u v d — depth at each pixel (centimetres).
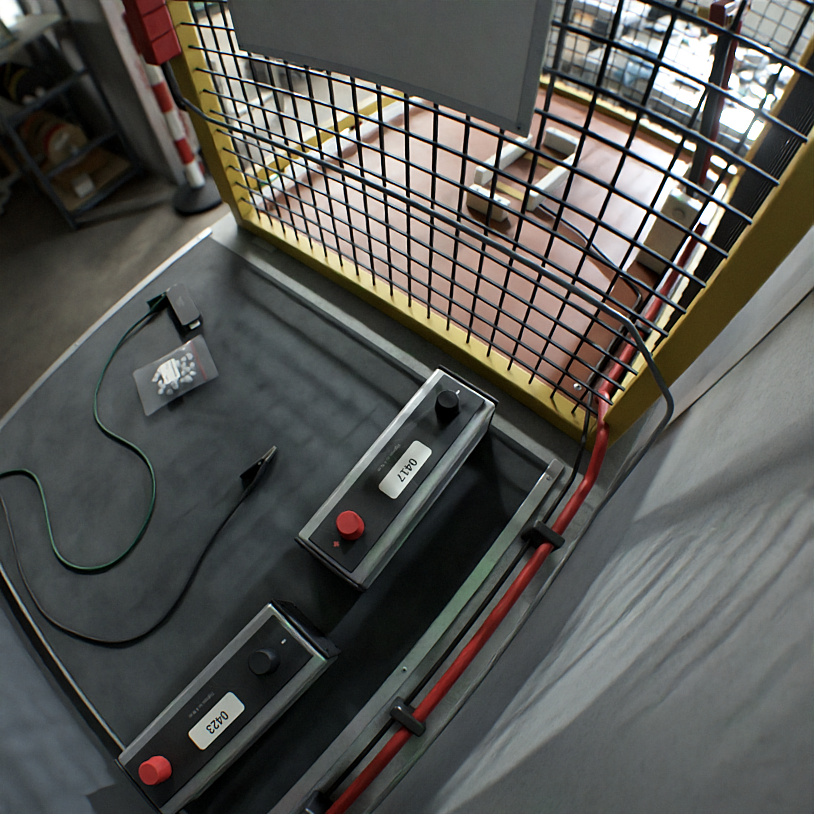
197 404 54.0
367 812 30.3
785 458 24.5
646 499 51.0
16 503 48.2
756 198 34.4
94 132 212.1
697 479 38.6
